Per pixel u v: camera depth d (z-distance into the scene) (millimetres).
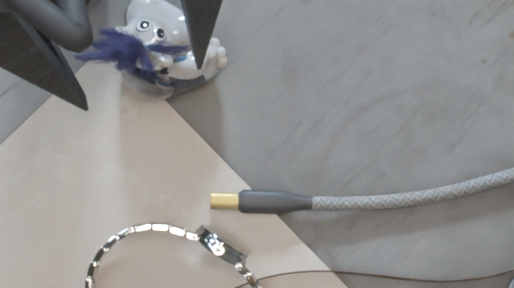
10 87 512
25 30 392
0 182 506
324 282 505
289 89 515
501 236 511
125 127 510
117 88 511
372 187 511
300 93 515
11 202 505
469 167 513
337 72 516
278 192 500
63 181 507
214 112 513
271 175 511
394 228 510
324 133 513
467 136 515
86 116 510
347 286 507
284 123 513
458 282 508
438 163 513
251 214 507
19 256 503
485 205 512
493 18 520
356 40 518
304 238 508
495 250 510
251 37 516
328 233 509
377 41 518
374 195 511
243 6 518
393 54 517
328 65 516
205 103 513
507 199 512
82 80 511
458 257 509
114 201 506
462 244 510
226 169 509
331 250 508
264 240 506
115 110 510
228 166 509
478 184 506
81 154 508
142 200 507
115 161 508
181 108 513
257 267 505
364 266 508
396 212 510
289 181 511
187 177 508
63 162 507
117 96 511
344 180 511
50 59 412
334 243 508
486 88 517
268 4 518
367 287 507
